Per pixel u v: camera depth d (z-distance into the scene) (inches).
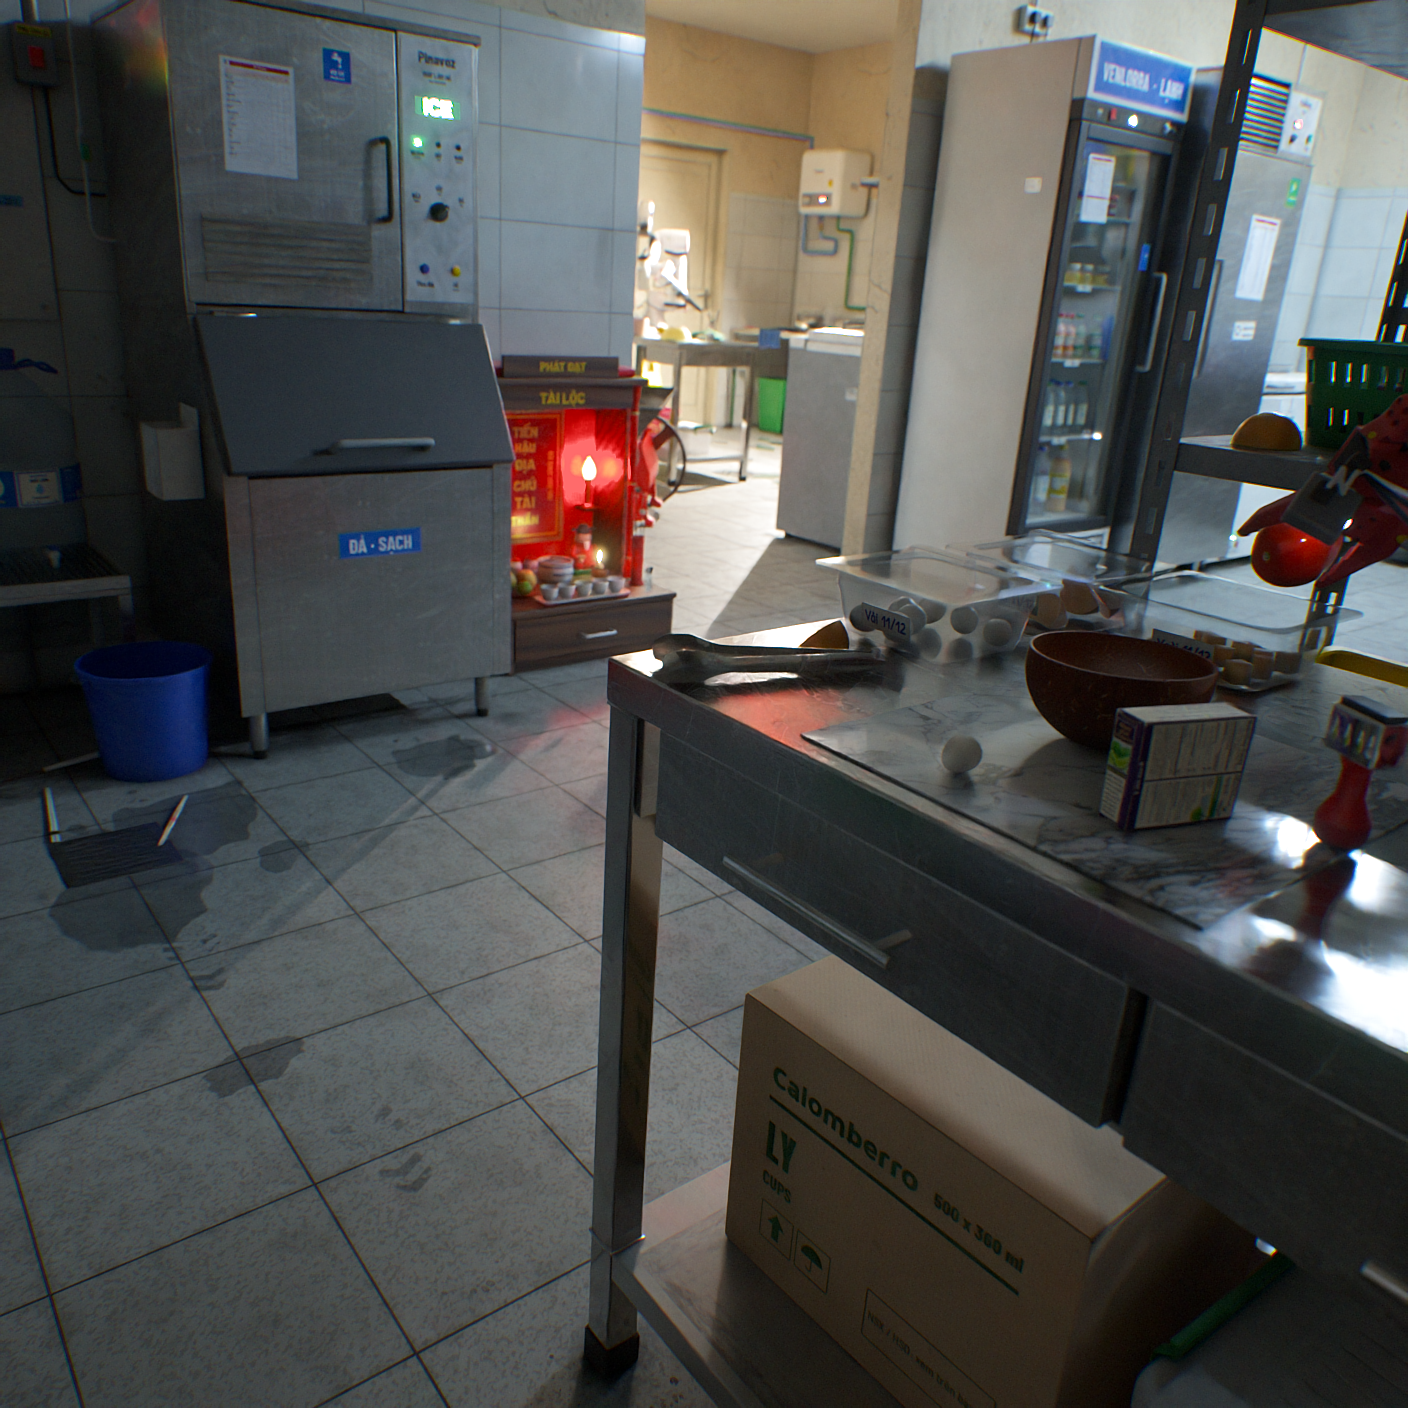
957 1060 40.29
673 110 331.32
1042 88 154.97
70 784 98.66
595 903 85.15
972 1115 37.62
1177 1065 24.22
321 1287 51.87
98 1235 53.86
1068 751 32.90
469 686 127.86
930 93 168.09
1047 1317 34.68
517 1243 54.89
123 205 104.92
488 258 134.41
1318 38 44.86
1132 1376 39.26
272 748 108.47
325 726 114.37
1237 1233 42.32
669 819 37.92
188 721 100.08
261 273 96.46
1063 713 31.97
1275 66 218.14
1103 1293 34.80
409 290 104.81
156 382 106.01
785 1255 44.41
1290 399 205.74
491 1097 64.48
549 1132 62.12
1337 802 27.47
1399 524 31.40
